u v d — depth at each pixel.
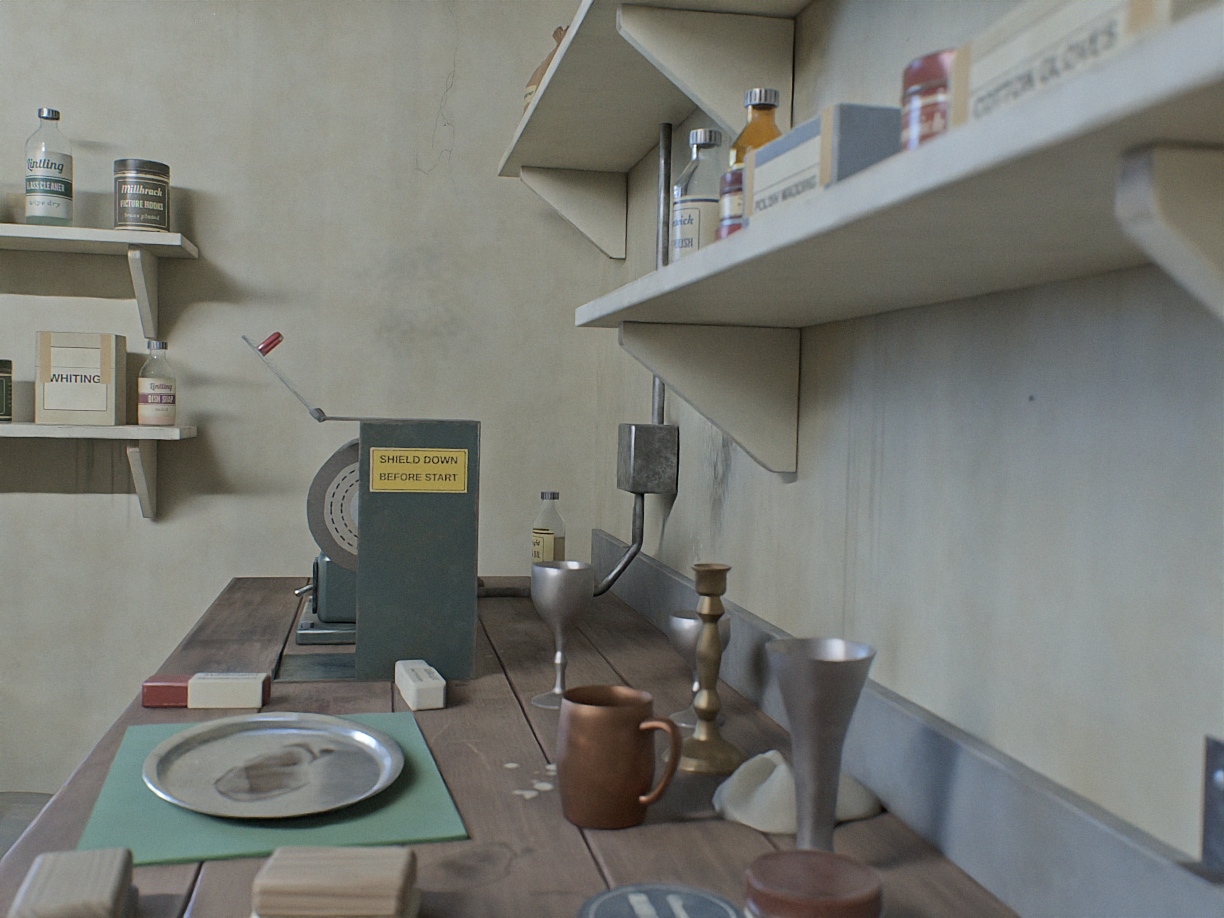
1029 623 0.802
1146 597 0.683
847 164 0.765
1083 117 0.369
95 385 2.076
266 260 2.243
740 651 1.351
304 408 2.268
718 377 1.218
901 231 0.578
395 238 2.286
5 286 2.161
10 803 1.996
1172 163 0.384
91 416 2.077
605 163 2.030
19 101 2.152
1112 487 0.715
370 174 2.272
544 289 2.344
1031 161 0.416
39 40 2.154
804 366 1.226
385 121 2.273
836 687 0.786
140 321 2.207
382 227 2.280
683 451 1.699
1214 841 0.621
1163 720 0.668
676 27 1.244
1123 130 0.370
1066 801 0.724
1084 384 0.745
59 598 2.202
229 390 2.241
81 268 2.184
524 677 1.411
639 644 1.625
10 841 1.853
